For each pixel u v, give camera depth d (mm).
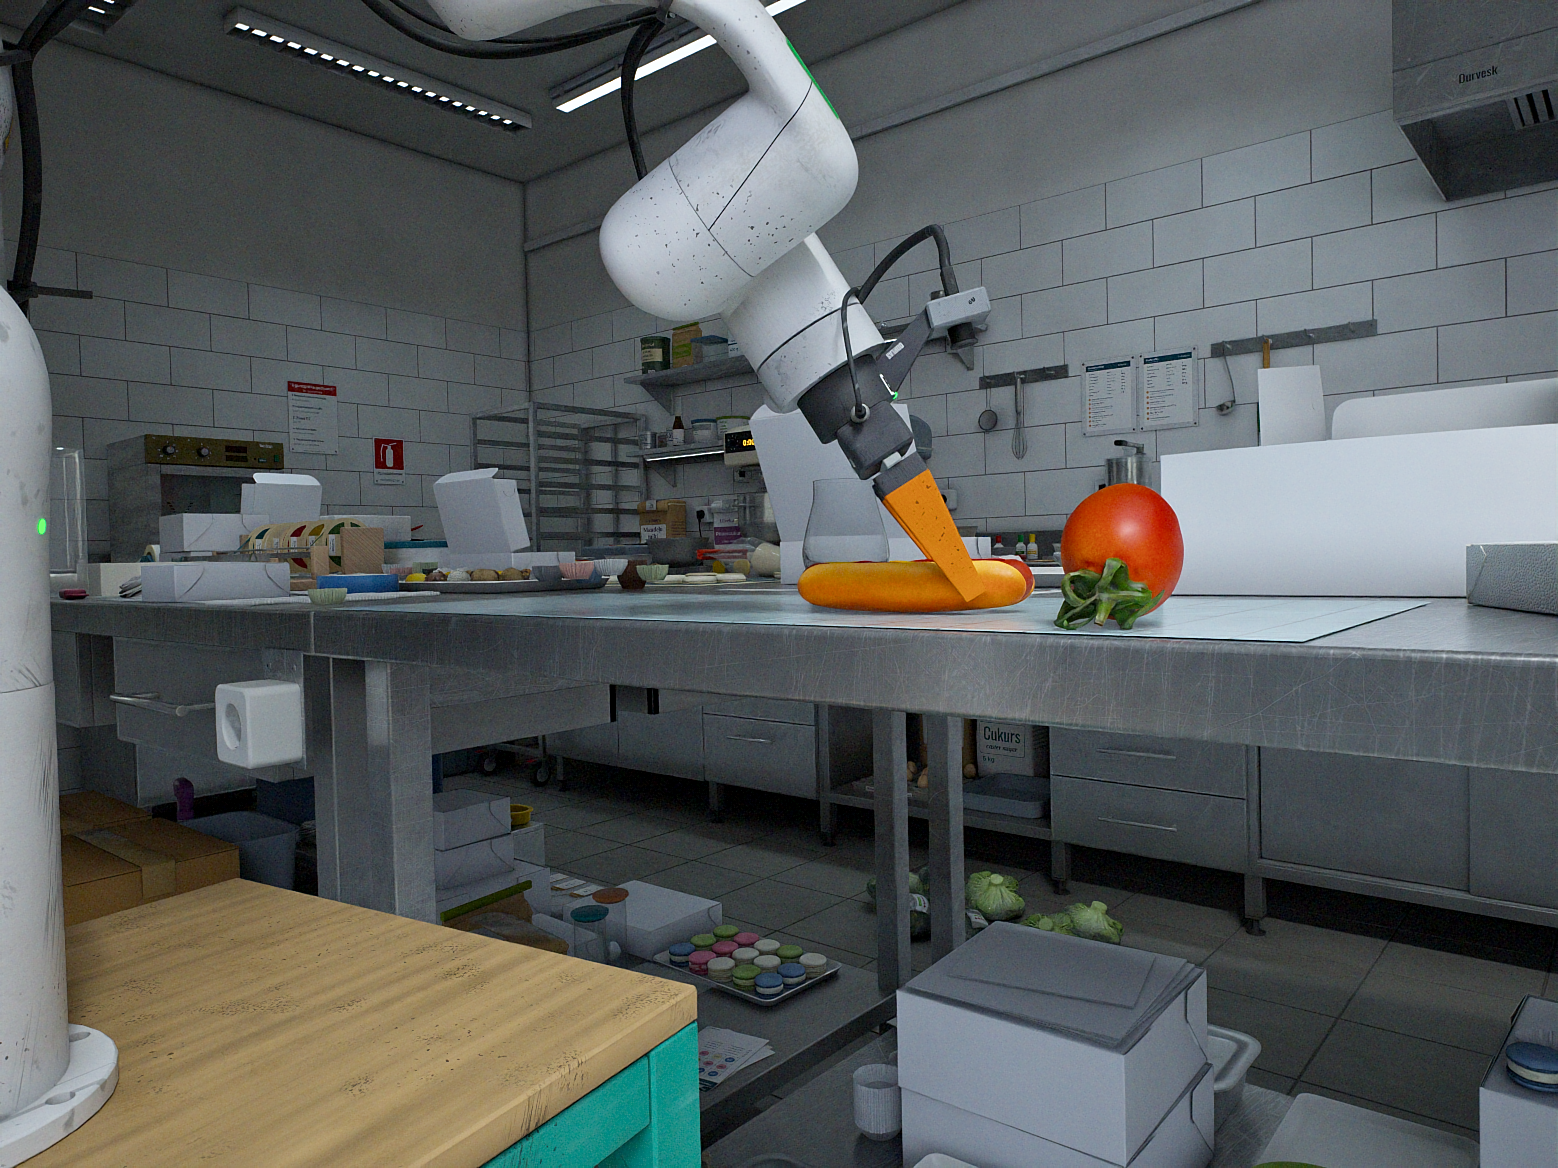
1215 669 407
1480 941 2406
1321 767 2376
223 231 4151
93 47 3776
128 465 3629
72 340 3751
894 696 505
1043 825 2831
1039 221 3446
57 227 3720
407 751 889
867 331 601
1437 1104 1717
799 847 3313
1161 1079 1063
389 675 877
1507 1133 895
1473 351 2681
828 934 2548
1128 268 3258
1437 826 2232
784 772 3366
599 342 4910
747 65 487
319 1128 360
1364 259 2835
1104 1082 992
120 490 3689
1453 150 2688
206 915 584
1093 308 3336
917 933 2484
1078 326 3371
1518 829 2119
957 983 1129
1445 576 678
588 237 4942
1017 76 3453
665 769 3732
